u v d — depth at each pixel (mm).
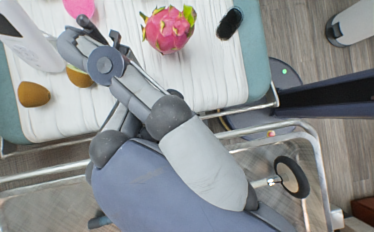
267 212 59
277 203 211
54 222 199
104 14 312
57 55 273
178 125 59
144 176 51
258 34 331
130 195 51
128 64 65
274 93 356
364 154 1198
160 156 56
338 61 1169
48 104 312
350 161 1195
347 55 1171
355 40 1087
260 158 209
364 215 1125
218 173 53
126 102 63
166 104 59
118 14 314
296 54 1154
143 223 52
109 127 64
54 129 315
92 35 162
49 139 331
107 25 313
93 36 155
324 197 188
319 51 1161
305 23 1150
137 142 59
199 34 322
